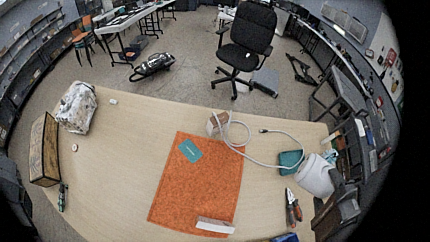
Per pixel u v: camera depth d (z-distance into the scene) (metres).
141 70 1.584
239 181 0.328
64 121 0.312
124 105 0.530
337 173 0.071
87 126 0.410
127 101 0.545
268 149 0.397
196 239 0.197
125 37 2.795
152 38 2.627
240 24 1.266
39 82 1.792
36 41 1.431
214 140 0.432
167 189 0.316
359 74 0.729
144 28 3.127
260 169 0.350
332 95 1.557
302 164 0.160
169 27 3.071
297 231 0.125
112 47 2.475
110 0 3.755
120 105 0.529
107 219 0.203
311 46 2.544
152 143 0.424
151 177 0.342
